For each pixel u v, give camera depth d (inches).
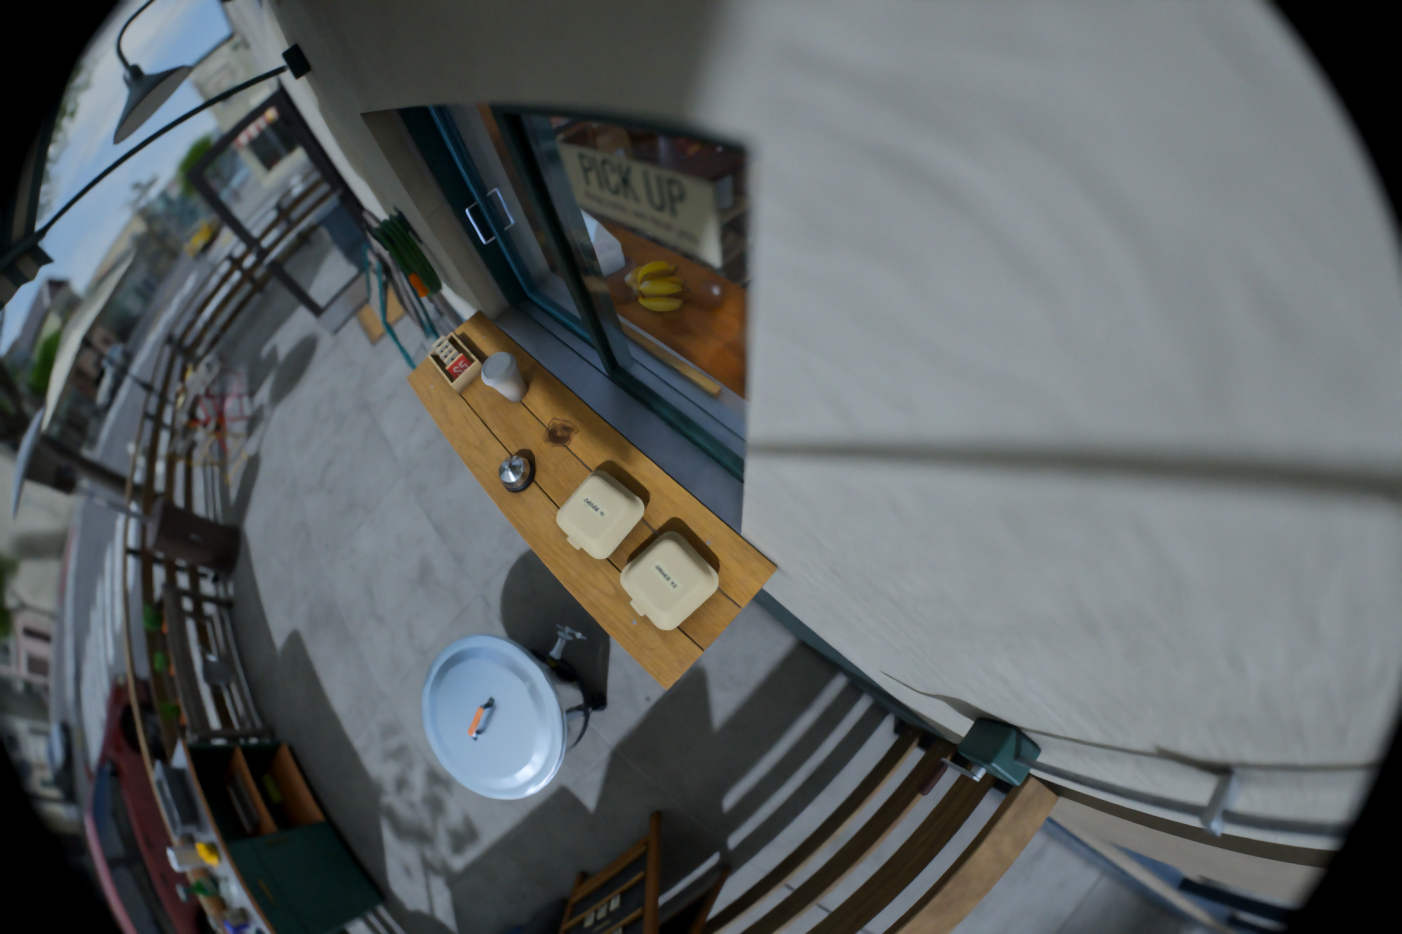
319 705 61.78
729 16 3.78
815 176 5.61
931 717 34.64
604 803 54.81
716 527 33.05
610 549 31.32
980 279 4.92
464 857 49.80
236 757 39.78
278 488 85.85
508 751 41.55
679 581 28.71
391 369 95.82
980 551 9.94
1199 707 4.69
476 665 46.03
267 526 81.32
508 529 74.79
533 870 49.33
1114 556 5.84
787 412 12.73
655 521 33.66
